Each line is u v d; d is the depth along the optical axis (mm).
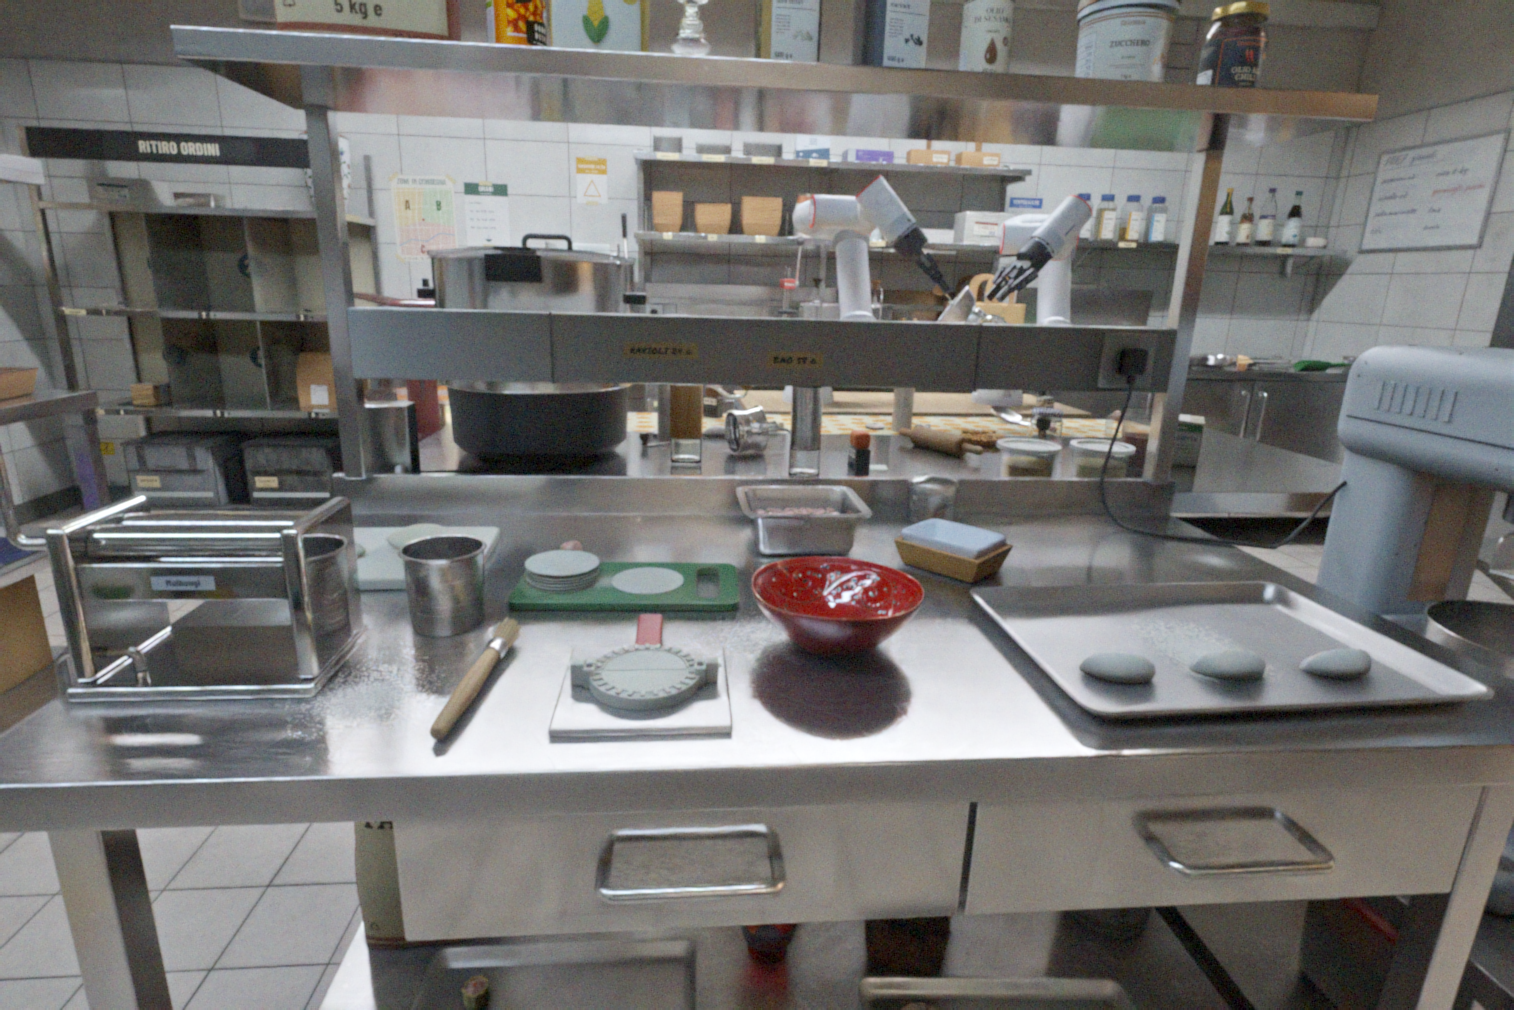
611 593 892
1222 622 890
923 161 3768
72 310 3405
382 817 584
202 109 3643
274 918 1505
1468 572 1163
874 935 1184
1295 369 3808
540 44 983
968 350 1192
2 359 3598
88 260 3764
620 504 1237
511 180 3838
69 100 3587
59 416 3929
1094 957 1228
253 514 713
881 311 3868
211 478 3706
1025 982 1160
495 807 590
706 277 4039
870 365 1184
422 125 3741
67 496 3980
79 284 3788
